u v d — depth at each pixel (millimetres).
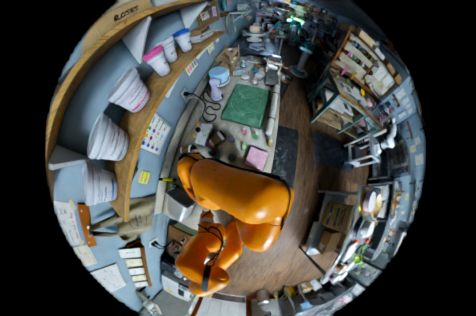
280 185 148
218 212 608
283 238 1208
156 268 403
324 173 1420
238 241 390
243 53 991
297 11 1136
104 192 139
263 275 992
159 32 219
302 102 1793
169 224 698
